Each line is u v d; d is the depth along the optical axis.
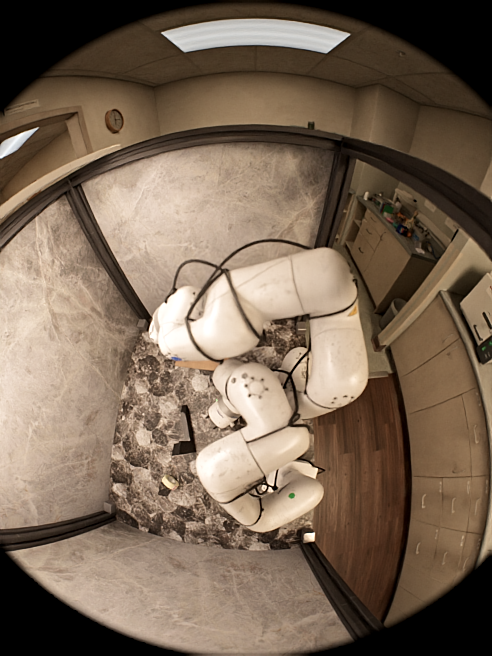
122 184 0.337
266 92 1.134
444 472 0.593
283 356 0.738
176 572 0.195
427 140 0.766
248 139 0.255
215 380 0.388
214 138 0.251
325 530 0.832
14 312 0.210
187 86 0.992
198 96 1.150
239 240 0.517
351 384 0.203
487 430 0.387
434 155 0.798
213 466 0.205
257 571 0.237
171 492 0.463
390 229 1.376
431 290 0.904
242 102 1.273
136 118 0.998
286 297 0.216
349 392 0.207
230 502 0.200
